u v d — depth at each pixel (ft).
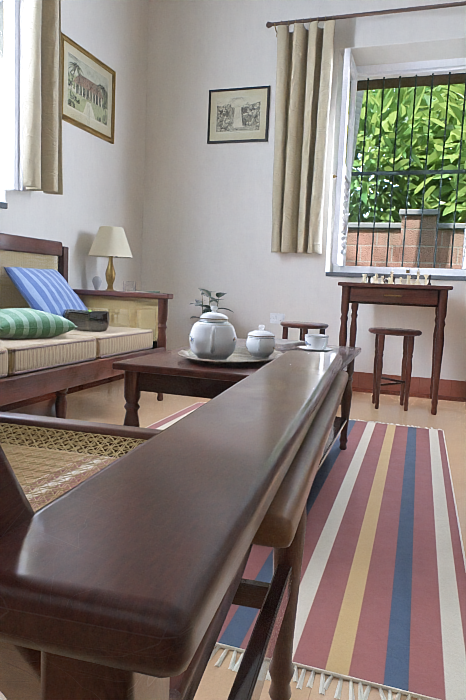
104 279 12.942
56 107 9.940
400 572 4.401
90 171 12.087
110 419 8.983
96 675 0.769
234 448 1.175
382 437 8.516
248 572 4.299
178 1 13.686
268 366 2.441
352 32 12.468
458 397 12.303
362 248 25.794
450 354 12.381
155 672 0.583
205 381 5.102
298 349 7.102
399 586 4.189
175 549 0.715
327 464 7.069
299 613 3.783
